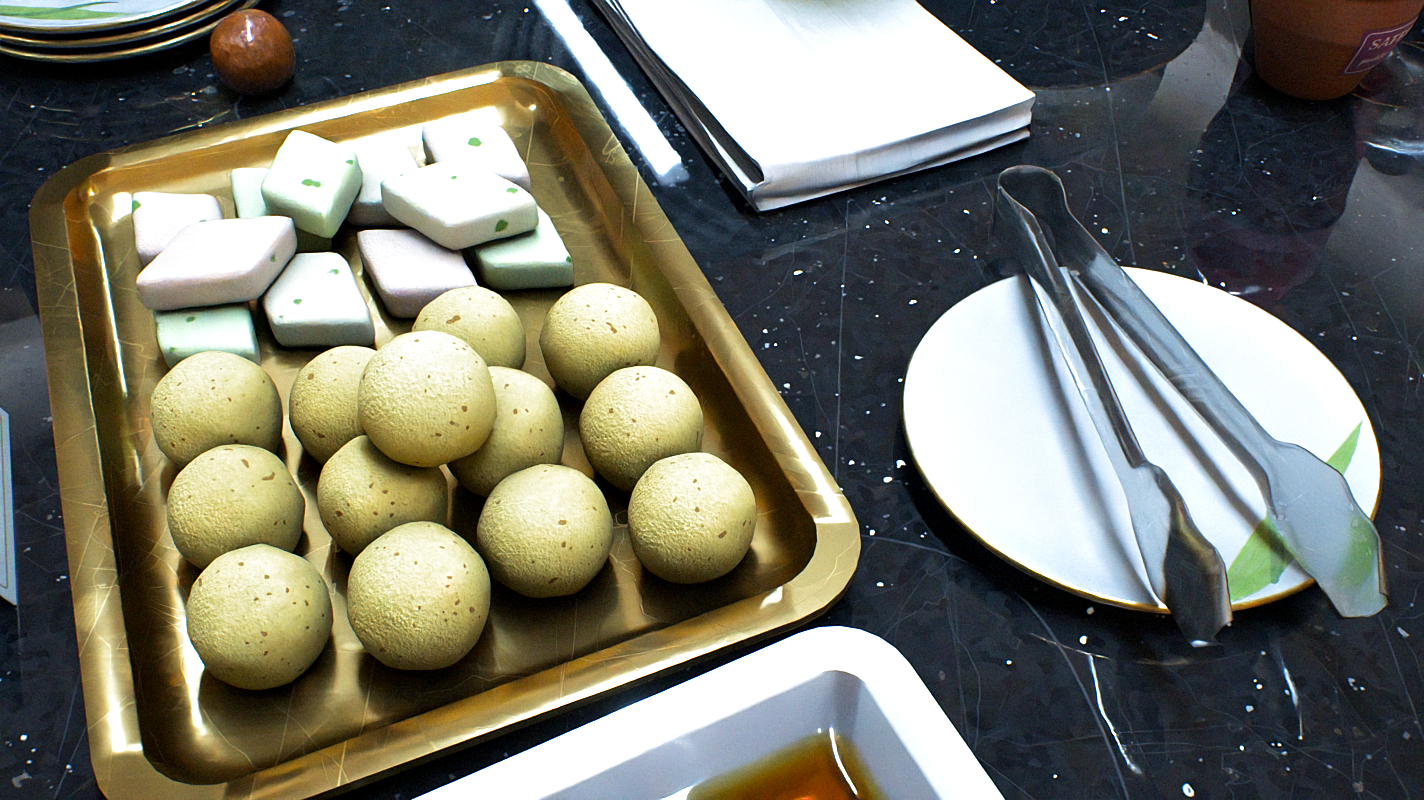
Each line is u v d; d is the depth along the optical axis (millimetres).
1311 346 462
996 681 388
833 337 487
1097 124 577
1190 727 377
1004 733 376
